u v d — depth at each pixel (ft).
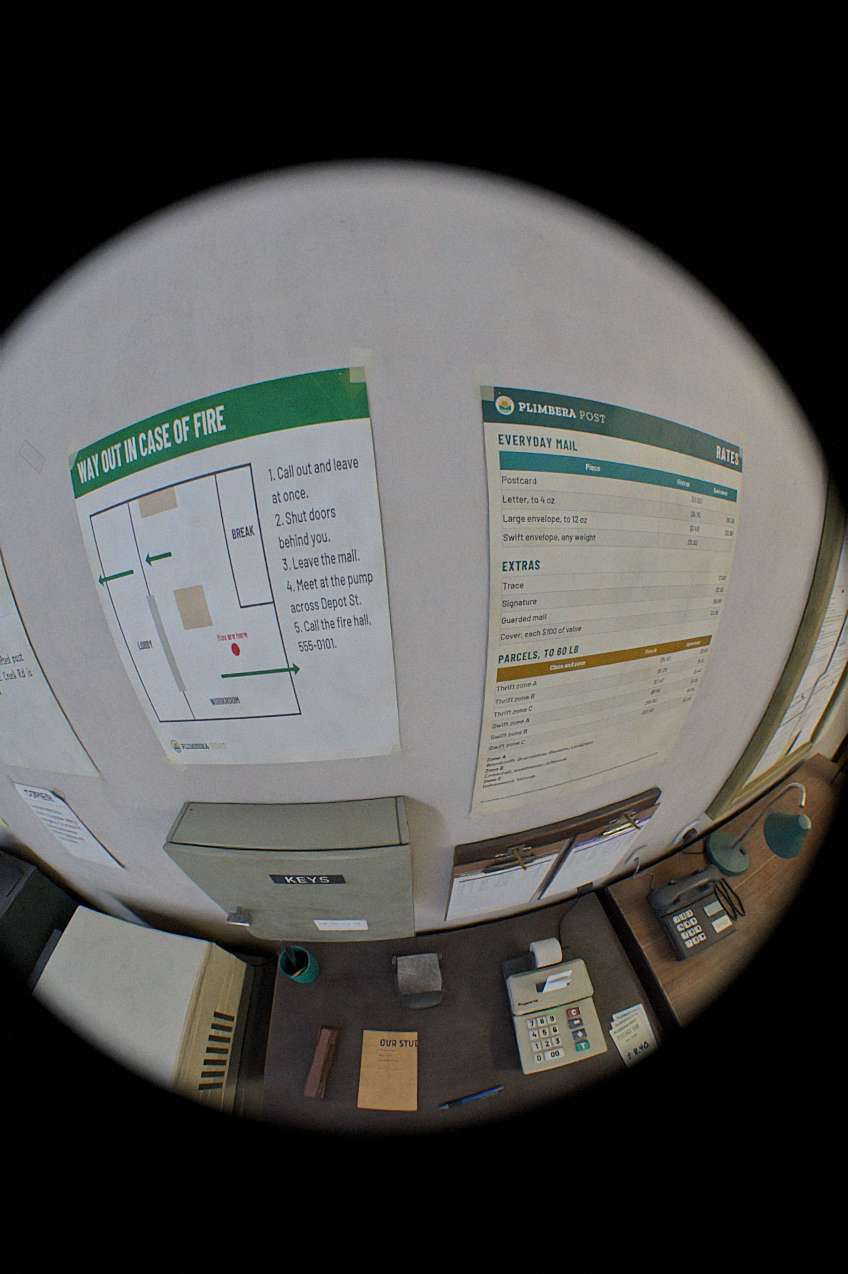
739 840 1.538
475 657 1.006
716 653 1.073
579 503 0.797
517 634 0.969
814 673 1.195
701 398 0.607
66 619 0.869
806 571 0.887
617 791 1.422
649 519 0.809
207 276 0.467
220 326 0.551
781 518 0.772
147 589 0.847
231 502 0.766
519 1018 1.174
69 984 0.970
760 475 0.700
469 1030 1.234
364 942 2.011
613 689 1.091
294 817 1.178
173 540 0.793
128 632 0.901
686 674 1.098
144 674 0.971
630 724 1.188
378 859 1.008
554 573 0.889
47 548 0.753
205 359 0.590
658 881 1.777
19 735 1.095
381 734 1.109
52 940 1.429
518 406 0.683
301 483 0.761
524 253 0.458
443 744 1.153
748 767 1.450
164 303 0.485
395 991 1.574
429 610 0.933
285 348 0.603
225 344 0.578
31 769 1.219
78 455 0.642
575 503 0.798
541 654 1.004
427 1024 1.324
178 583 0.848
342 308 0.560
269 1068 1.002
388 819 1.141
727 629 1.020
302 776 1.195
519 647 0.989
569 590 0.913
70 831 1.467
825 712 1.518
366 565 0.861
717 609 0.962
